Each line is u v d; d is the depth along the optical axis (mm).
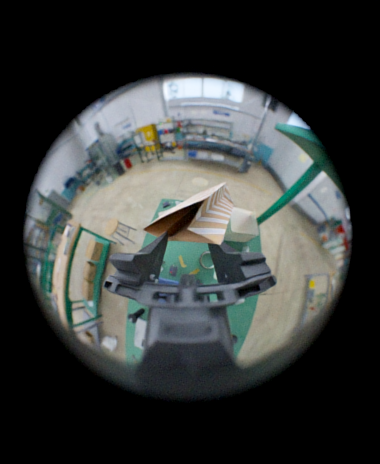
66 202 2351
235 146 1362
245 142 1929
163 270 391
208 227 100
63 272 333
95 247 983
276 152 1560
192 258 408
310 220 1400
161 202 538
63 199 2004
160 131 1412
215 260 98
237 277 54
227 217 136
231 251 76
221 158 1967
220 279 86
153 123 1782
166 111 1275
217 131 2052
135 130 1866
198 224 102
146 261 69
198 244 432
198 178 1898
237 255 56
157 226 161
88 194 2337
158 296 59
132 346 212
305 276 825
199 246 428
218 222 113
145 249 80
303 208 1321
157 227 159
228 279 68
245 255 52
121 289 55
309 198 899
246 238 372
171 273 378
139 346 211
